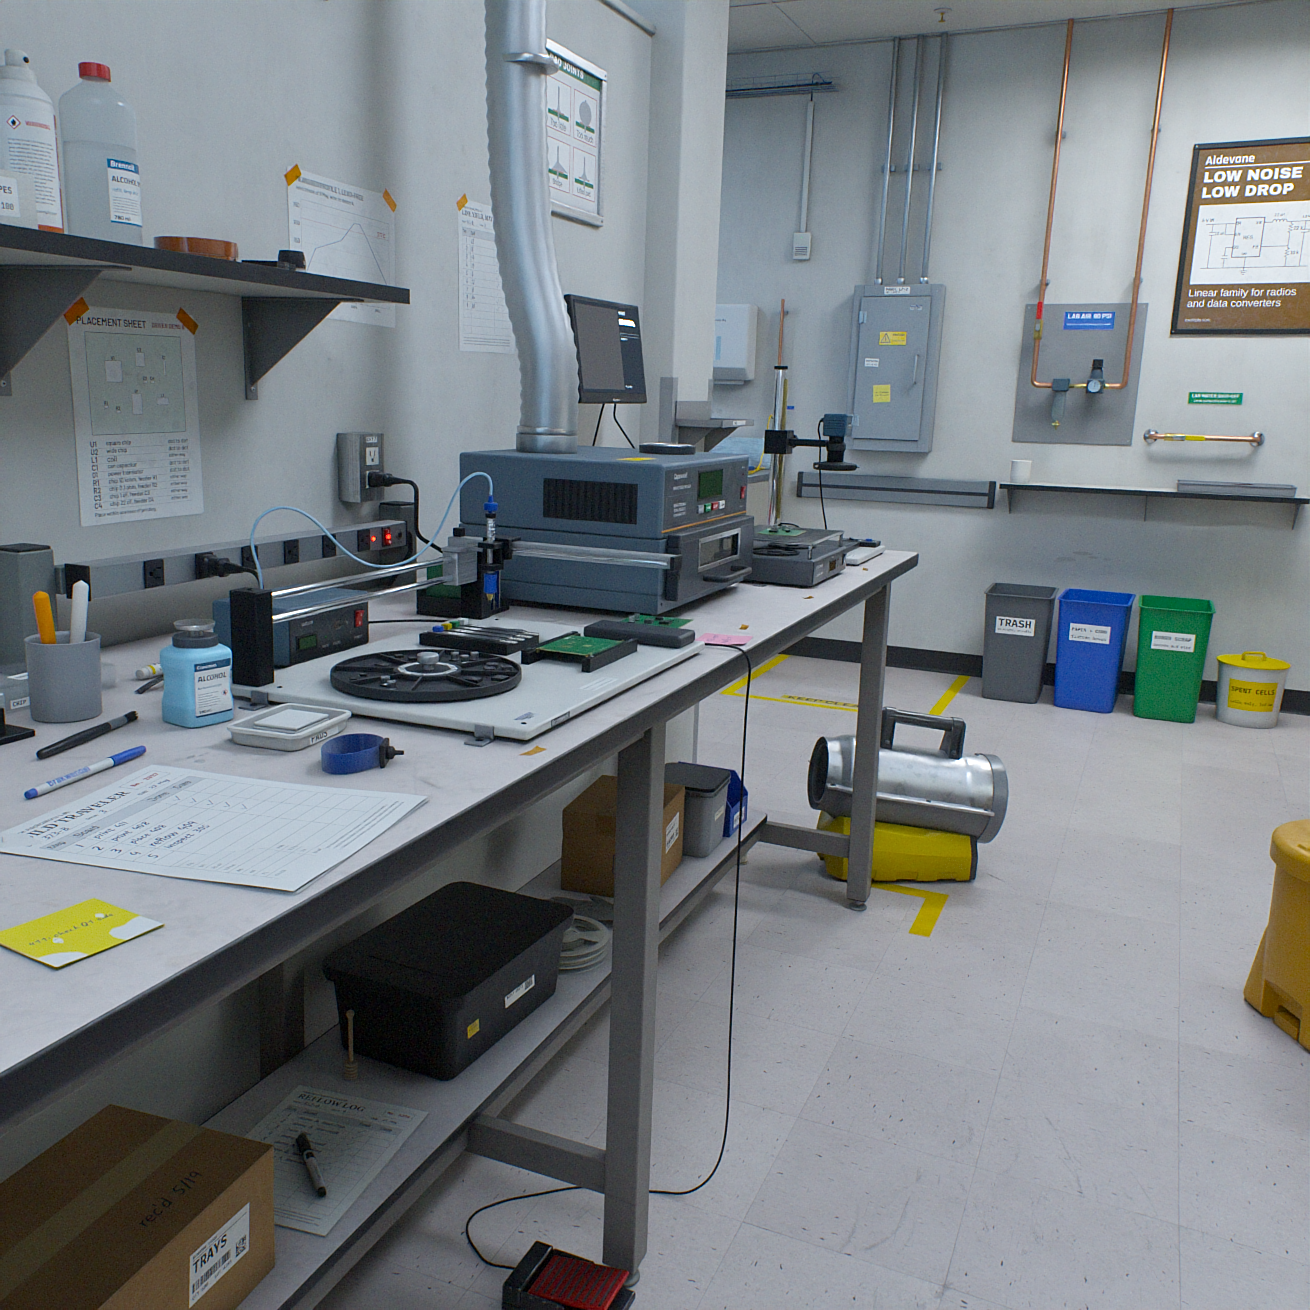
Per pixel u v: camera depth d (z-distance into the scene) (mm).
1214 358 5097
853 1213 1956
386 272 2167
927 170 5419
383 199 2140
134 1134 1510
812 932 2940
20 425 1529
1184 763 4428
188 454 1782
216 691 1318
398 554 2192
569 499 1985
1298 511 4949
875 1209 1967
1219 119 4961
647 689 1529
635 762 1631
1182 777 4263
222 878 916
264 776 1156
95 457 1634
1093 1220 1965
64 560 1608
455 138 2326
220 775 1150
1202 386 5130
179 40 1701
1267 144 4901
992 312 5404
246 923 848
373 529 2033
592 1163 1777
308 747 1249
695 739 3639
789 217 5688
